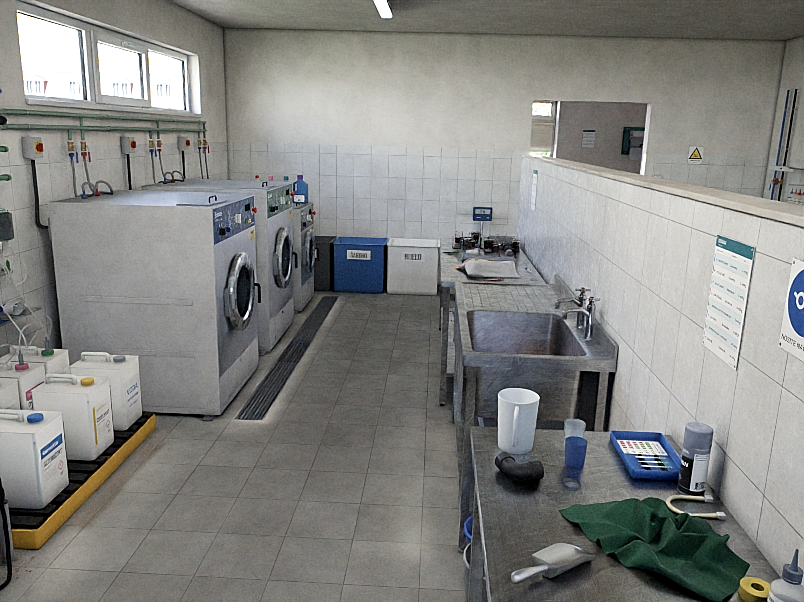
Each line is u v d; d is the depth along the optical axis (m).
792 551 1.334
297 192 6.842
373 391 4.664
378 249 7.412
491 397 2.736
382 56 7.456
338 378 4.891
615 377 2.647
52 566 2.721
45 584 2.613
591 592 1.310
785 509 1.365
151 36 5.631
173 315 4.014
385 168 7.743
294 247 6.462
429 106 7.559
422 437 3.976
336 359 5.299
